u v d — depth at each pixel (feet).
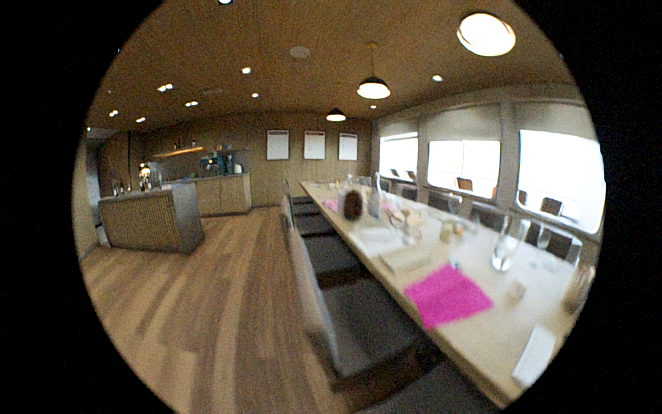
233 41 2.479
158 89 2.696
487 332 0.569
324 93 7.933
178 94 4.027
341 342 1.415
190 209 5.225
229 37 2.225
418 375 1.464
